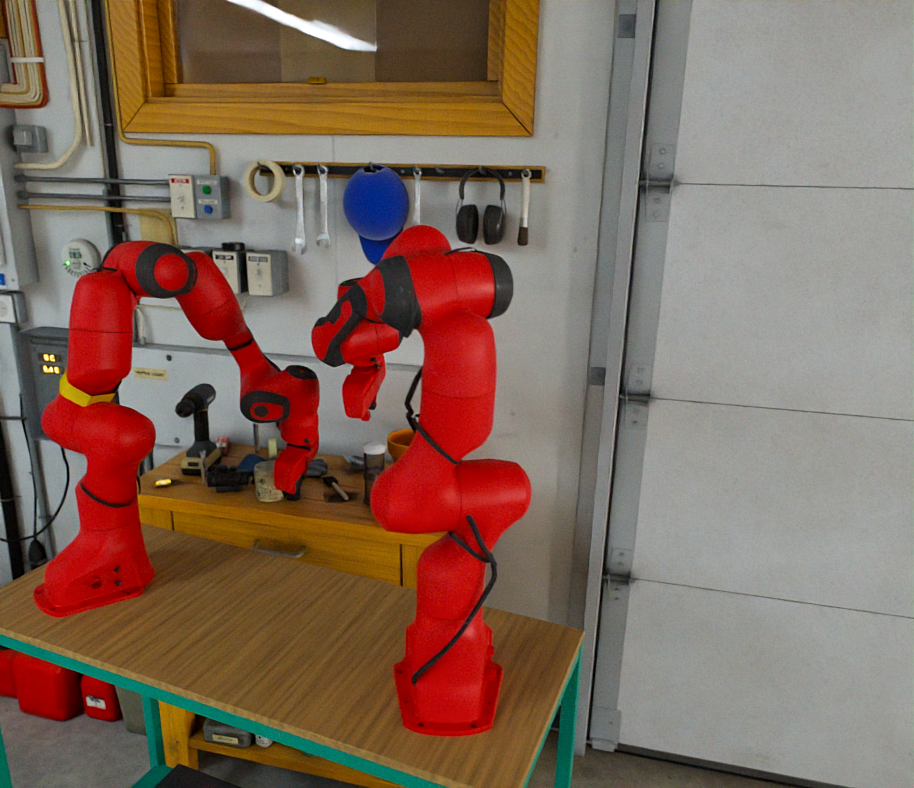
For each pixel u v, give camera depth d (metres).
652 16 1.643
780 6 1.605
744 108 1.677
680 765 2.223
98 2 2.024
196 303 1.511
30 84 2.154
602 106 1.800
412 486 1.105
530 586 2.228
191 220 2.162
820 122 1.648
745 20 1.628
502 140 1.881
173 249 1.394
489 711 1.173
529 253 1.945
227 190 2.093
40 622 1.393
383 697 1.213
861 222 1.683
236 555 1.650
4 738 2.277
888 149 1.630
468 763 1.080
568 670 1.292
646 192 1.758
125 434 1.362
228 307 1.545
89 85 2.121
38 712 2.350
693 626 2.075
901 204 1.654
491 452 2.135
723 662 2.084
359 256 2.065
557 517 2.141
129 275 1.398
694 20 1.653
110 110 2.109
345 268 2.085
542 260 1.942
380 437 2.115
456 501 1.123
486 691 1.217
